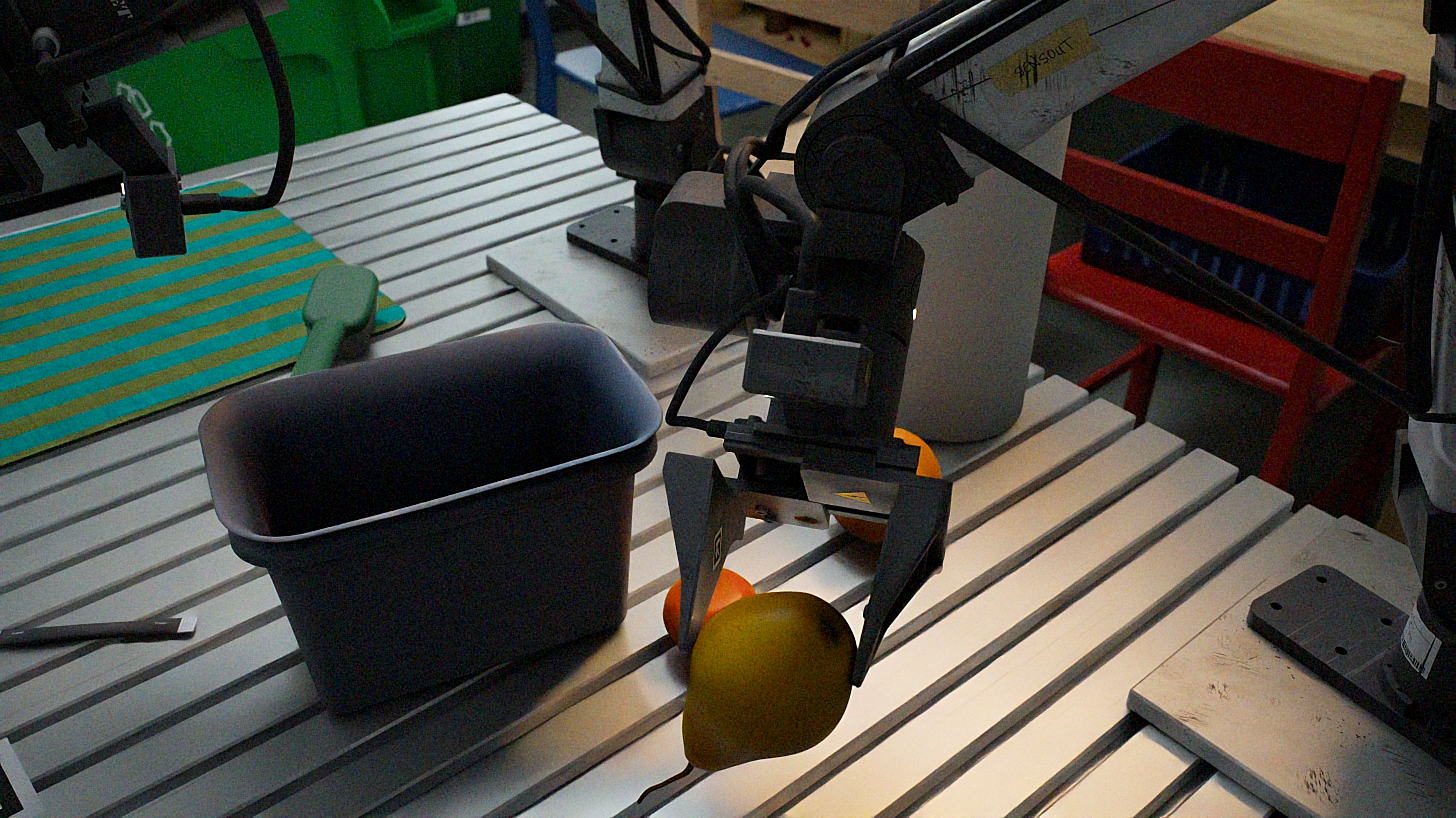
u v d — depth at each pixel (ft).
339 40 6.528
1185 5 1.499
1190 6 1.499
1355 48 5.113
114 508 2.551
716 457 2.766
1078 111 9.233
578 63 7.818
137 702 2.120
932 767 2.023
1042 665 2.214
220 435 2.015
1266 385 4.876
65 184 8.689
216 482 1.882
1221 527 2.539
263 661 2.202
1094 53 1.553
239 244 3.516
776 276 1.858
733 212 1.718
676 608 2.170
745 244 1.797
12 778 1.984
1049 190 1.614
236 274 3.368
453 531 1.960
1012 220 2.475
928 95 1.599
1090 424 2.839
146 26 1.665
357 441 2.174
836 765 2.061
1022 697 2.151
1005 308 2.593
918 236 2.533
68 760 2.016
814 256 1.525
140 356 3.018
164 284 3.318
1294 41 5.181
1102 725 2.100
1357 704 2.085
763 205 1.811
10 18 1.705
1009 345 2.657
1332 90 4.091
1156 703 2.082
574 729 2.081
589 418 2.276
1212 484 2.658
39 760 2.015
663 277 1.858
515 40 11.243
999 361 2.668
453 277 3.389
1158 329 5.164
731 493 1.820
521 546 2.044
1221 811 1.957
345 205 3.794
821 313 1.802
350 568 1.914
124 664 2.192
